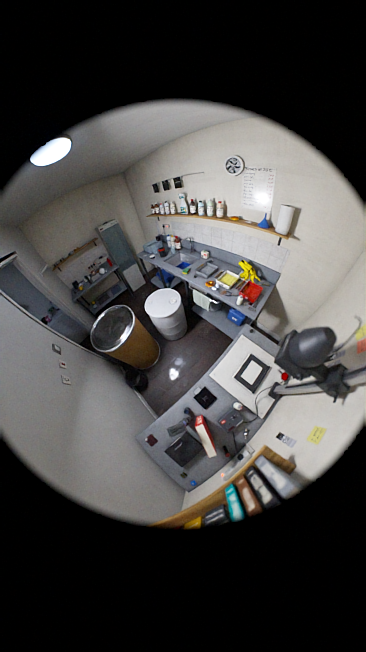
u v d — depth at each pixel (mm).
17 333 413
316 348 238
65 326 1791
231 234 1178
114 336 1118
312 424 246
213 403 755
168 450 558
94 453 338
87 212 1474
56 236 1331
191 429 668
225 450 490
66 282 1887
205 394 795
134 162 1033
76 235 1583
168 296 1540
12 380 242
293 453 209
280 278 1073
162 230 1994
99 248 2038
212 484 344
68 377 646
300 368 305
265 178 523
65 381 591
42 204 801
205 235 1452
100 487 179
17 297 1209
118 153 616
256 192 667
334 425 147
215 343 1824
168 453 544
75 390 626
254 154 411
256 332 1005
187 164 802
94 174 912
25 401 246
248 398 705
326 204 330
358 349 217
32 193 422
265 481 122
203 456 531
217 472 435
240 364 863
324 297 748
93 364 1131
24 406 225
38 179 318
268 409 619
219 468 453
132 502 176
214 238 1388
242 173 605
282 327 1428
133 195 1721
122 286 2586
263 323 1701
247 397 711
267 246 965
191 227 1509
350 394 161
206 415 713
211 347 1799
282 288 1121
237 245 1225
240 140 364
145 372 1733
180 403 794
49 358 594
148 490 289
